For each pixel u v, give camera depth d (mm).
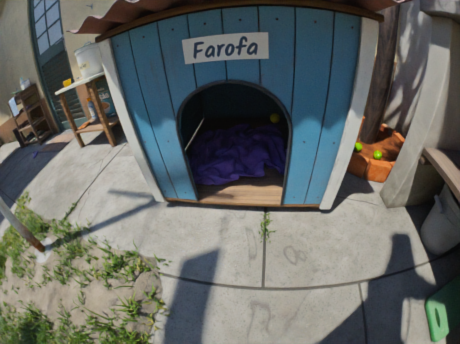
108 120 1259
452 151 409
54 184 903
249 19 327
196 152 844
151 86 439
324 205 631
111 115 1303
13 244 442
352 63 349
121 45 369
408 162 524
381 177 761
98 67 993
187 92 444
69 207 745
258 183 759
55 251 517
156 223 697
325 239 596
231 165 797
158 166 616
